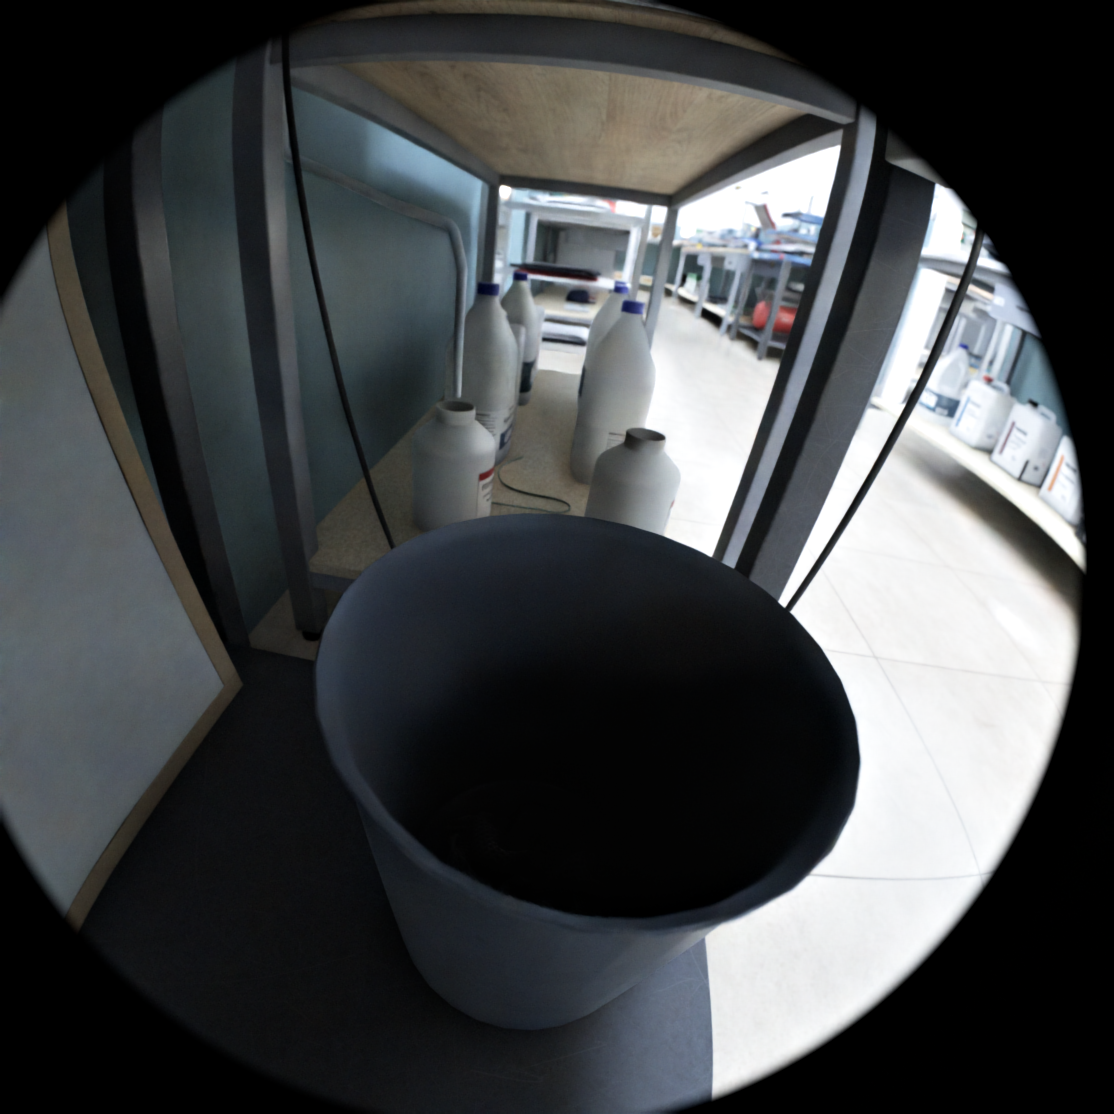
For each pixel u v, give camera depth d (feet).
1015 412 4.835
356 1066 0.964
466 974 0.798
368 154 2.889
